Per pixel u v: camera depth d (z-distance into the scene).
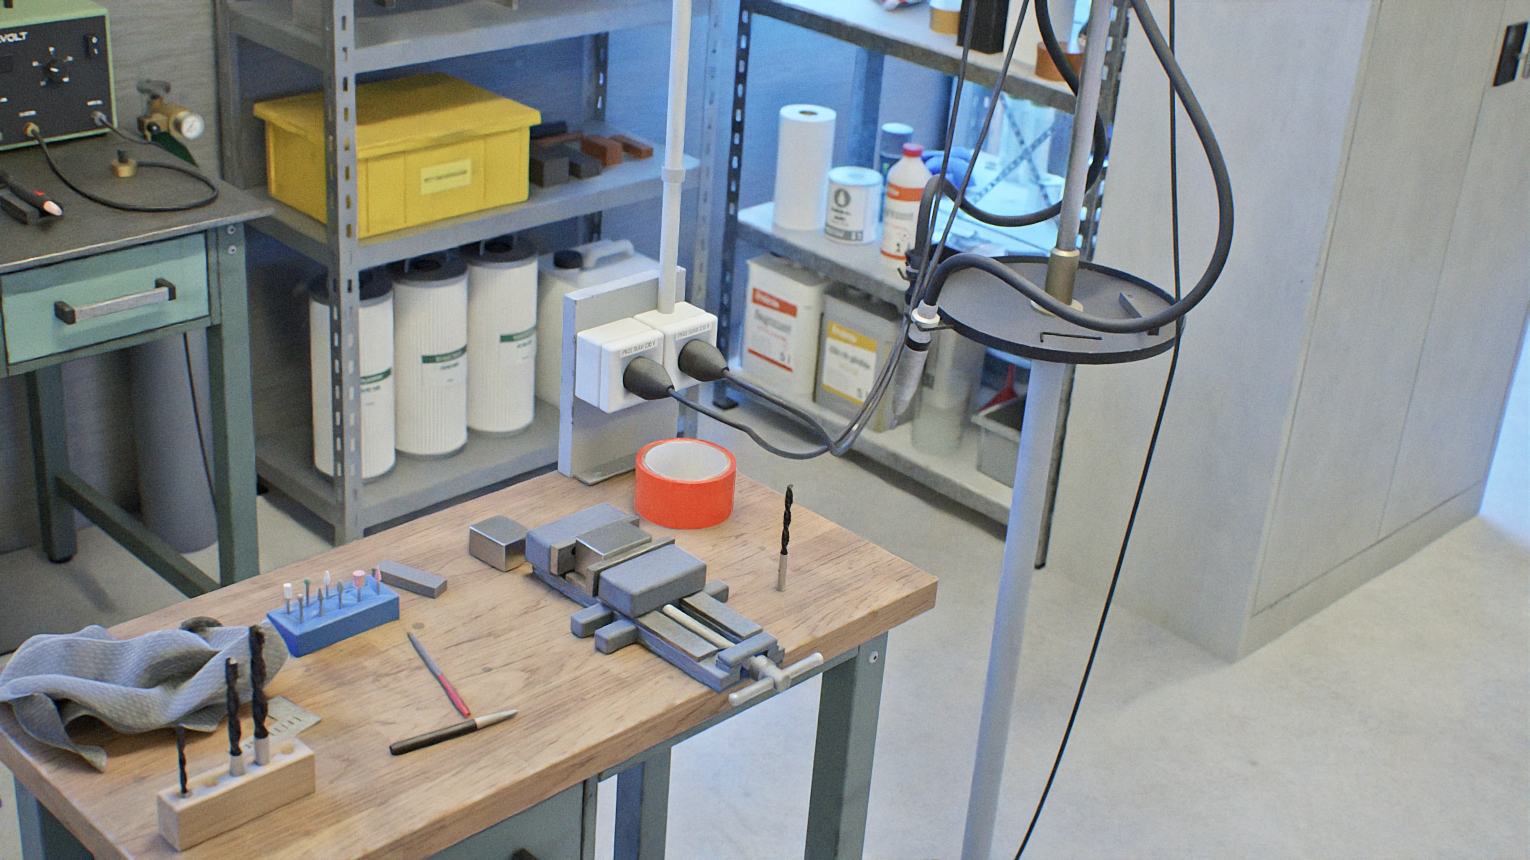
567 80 3.996
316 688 1.654
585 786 1.675
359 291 3.465
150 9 3.286
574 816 1.678
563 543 1.798
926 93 4.841
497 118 3.431
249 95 3.481
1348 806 3.072
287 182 3.419
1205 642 3.459
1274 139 3.097
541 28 3.396
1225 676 3.391
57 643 1.620
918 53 3.563
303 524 3.640
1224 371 3.280
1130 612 3.565
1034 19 3.443
